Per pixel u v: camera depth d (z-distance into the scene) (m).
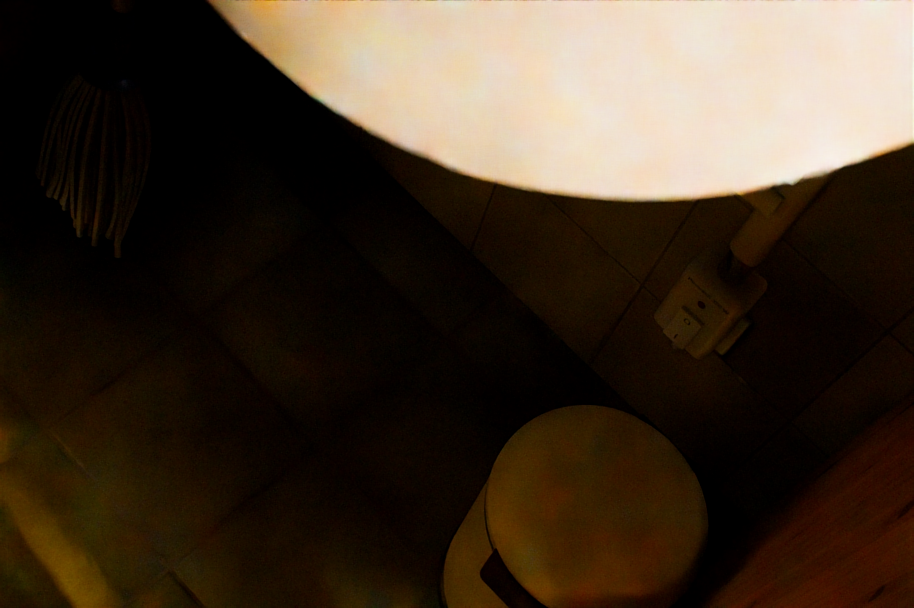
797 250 1.051
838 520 0.780
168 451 1.292
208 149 1.472
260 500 1.284
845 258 1.012
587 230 1.259
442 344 1.405
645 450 1.062
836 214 0.990
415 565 1.281
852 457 1.007
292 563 1.260
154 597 1.220
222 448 1.303
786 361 1.149
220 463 1.295
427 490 1.321
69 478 1.261
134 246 1.395
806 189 0.860
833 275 1.035
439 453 1.343
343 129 1.514
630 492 1.033
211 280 1.392
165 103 1.491
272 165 1.477
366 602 1.255
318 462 1.314
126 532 1.246
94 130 1.252
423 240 1.465
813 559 0.734
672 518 1.036
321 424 1.335
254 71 1.536
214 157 1.468
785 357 1.147
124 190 1.306
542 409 1.389
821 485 1.030
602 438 1.059
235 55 1.542
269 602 1.238
